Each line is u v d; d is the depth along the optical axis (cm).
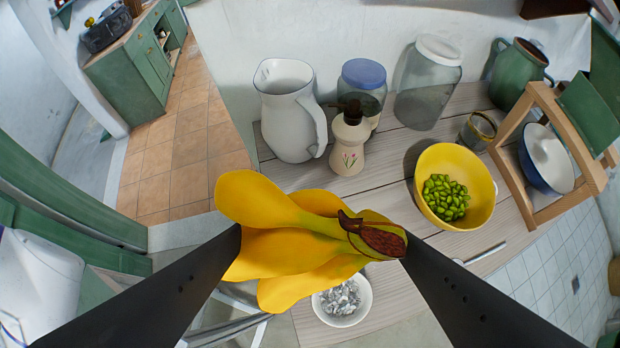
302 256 11.2
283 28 36.9
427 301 7.5
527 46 38.0
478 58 51.2
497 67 44.9
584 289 72.4
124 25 119.1
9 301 9.0
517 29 40.5
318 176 46.4
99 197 153.4
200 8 29.0
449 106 53.6
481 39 44.7
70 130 214.9
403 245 9.3
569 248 94.0
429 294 7.4
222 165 156.3
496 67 45.4
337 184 45.2
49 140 184.6
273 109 35.7
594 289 67.1
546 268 93.7
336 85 52.7
